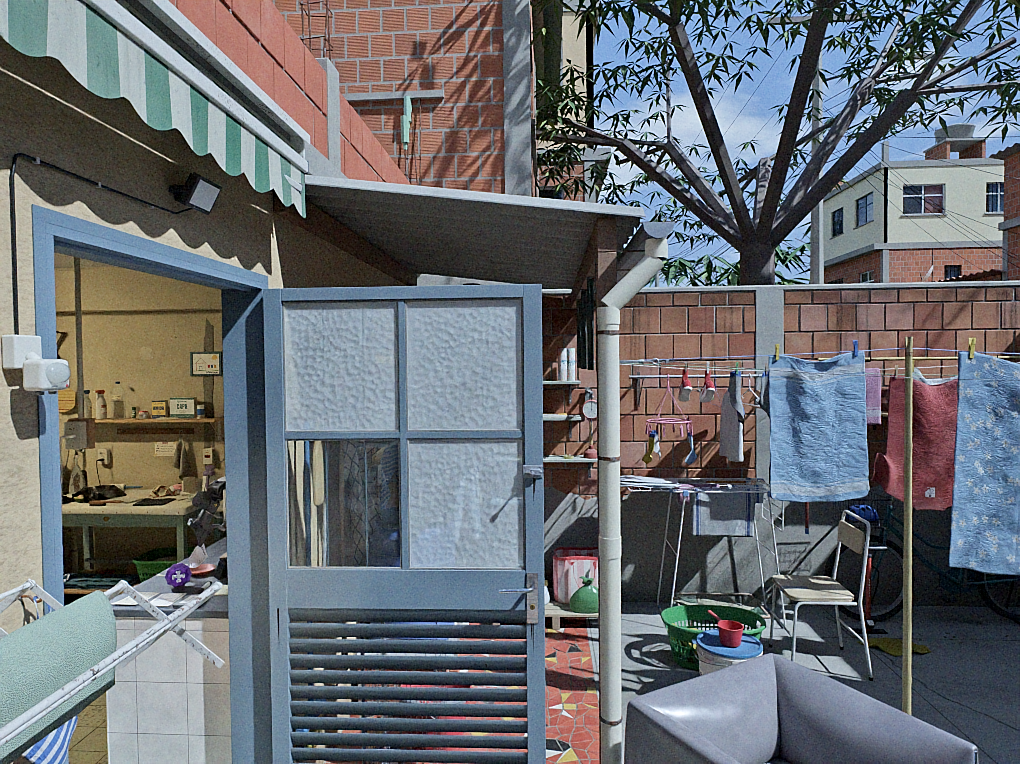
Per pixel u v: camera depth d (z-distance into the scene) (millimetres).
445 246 3572
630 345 4822
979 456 2983
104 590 4574
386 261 3975
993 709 3325
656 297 4798
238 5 2011
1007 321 4637
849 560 4748
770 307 4740
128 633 2474
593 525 4869
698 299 4776
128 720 2483
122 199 1576
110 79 1298
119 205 1565
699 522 4344
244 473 2362
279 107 2103
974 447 2984
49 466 1331
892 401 3527
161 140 1740
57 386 1247
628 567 4859
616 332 2294
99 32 1270
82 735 3177
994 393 2966
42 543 1313
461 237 3215
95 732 3202
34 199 1304
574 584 4518
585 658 3943
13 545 1245
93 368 5105
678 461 4818
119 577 4797
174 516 4482
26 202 1284
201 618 2452
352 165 3186
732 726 2080
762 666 2305
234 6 1985
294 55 2465
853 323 4709
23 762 1266
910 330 4689
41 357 1280
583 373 4849
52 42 1160
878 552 4733
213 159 2015
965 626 4351
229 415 2360
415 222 2898
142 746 2482
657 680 3662
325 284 3021
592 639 4215
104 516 4518
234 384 2356
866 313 4701
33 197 1302
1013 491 2978
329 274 3079
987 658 3889
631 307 4819
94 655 937
